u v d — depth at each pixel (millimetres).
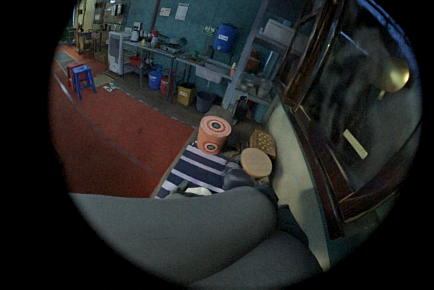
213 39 1789
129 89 1656
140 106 1466
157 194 223
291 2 534
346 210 57
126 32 1581
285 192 299
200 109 1881
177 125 1480
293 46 459
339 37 168
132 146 953
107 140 833
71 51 1684
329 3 200
